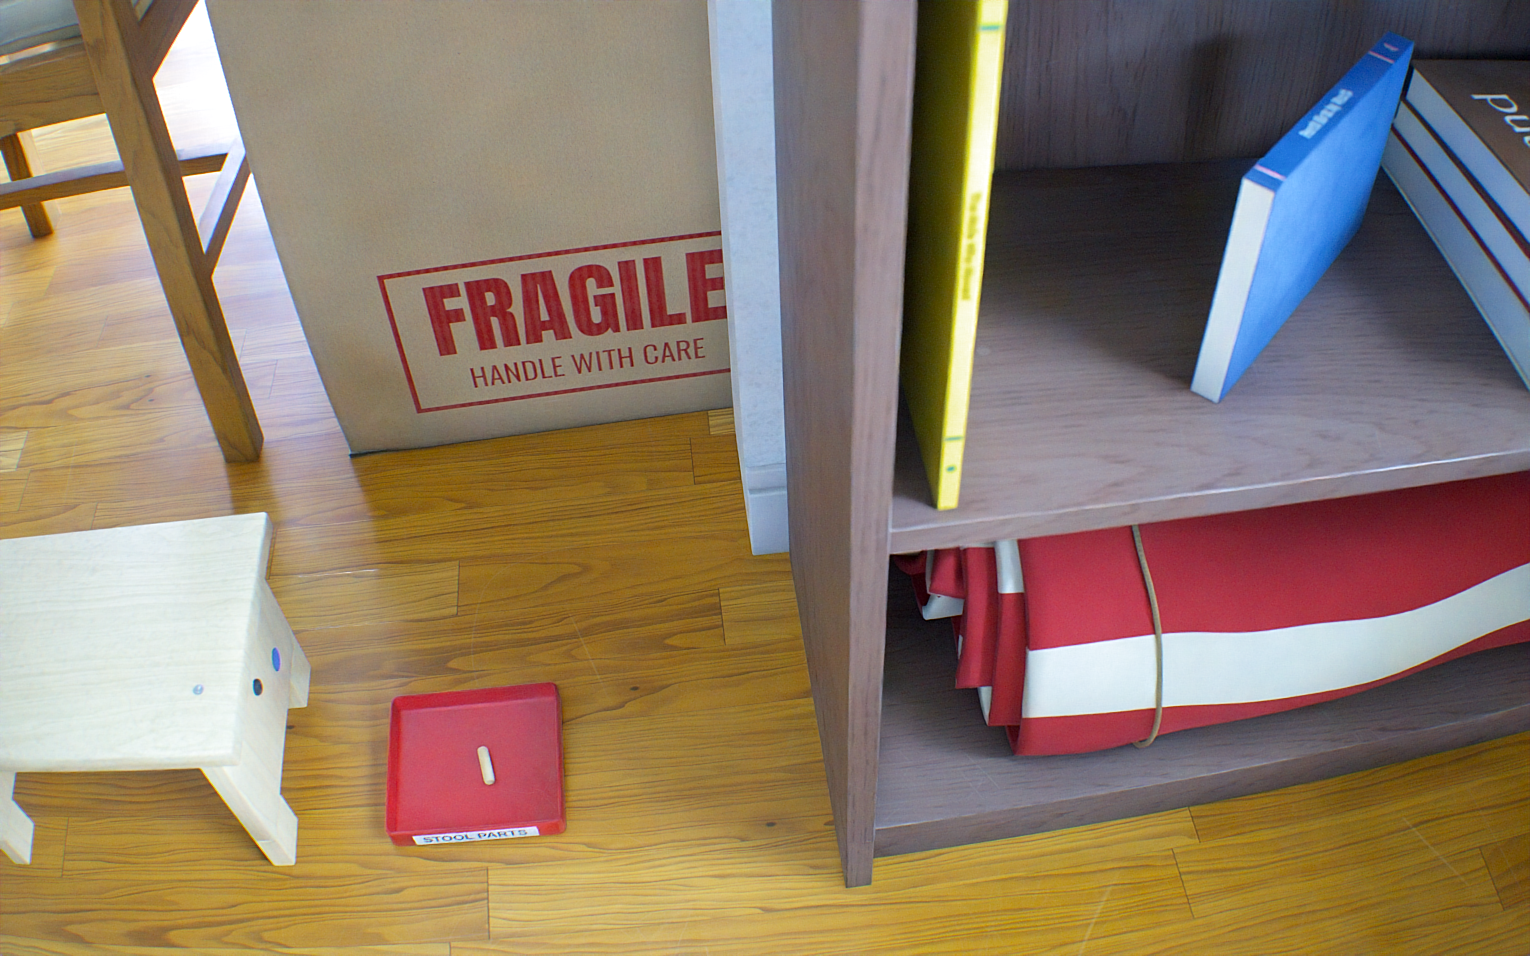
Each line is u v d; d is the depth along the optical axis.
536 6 0.870
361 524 1.089
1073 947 0.844
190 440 1.154
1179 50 0.760
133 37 0.859
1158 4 0.734
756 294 0.894
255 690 0.843
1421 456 0.644
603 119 0.948
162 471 1.125
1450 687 0.885
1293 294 0.699
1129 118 0.792
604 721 0.963
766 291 0.893
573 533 1.088
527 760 0.935
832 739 0.838
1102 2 0.729
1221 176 0.811
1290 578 0.820
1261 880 0.876
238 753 0.742
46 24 0.847
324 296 1.007
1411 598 0.817
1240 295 0.617
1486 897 0.857
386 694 0.971
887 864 0.888
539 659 1.000
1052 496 0.622
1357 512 0.842
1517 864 0.874
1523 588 0.832
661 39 0.911
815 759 0.946
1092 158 0.811
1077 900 0.869
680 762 0.941
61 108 0.874
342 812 0.898
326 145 0.910
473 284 1.032
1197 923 0.855
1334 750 0.853
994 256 0.747
